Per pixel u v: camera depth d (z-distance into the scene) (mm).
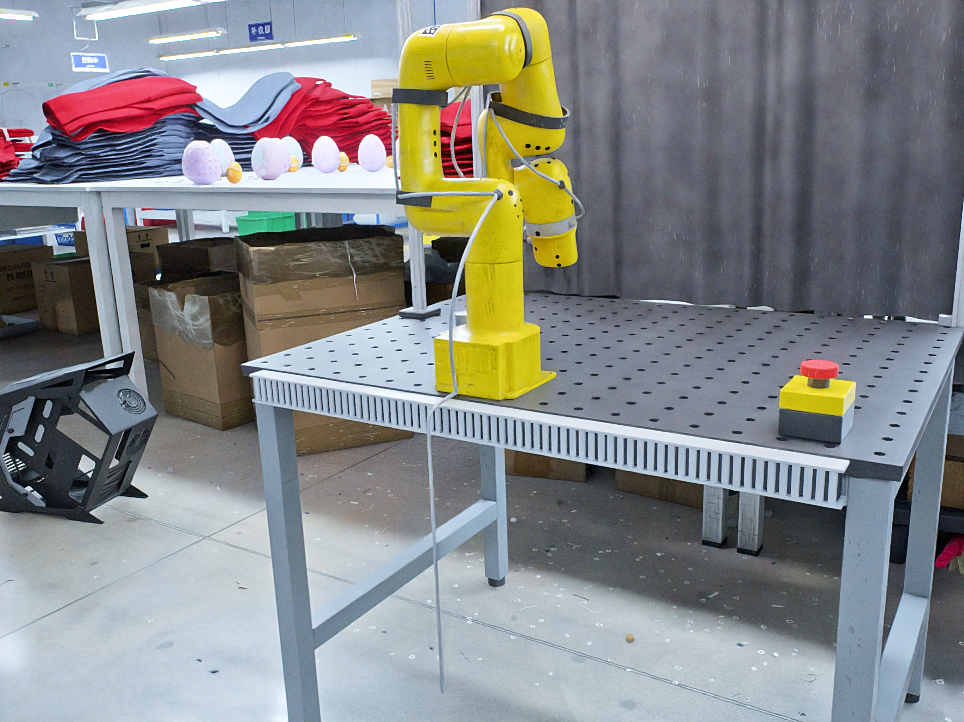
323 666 1820
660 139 1724
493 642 1883
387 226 5038
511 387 1186
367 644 1893
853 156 1539
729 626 1910
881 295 1577
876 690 1018
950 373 1474
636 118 1728
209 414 3335
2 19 11459
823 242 1613
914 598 1576
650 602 2017
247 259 2865
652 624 1929
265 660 1848
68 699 1742
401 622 1973
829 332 1478
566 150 1834
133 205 3202
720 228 1698
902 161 1518
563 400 1164
